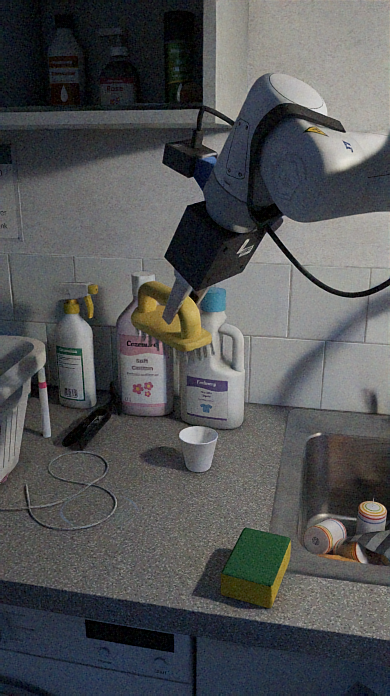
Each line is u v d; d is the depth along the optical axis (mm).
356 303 1169
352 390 1227
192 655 803
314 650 696
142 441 1121
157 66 1086
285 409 1254
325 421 1194
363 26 1025
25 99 1069
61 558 805
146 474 1010
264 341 1233
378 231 1127
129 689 849
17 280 1307
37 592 759
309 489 1156
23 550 820
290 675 766
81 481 988
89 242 1255
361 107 1066
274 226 603
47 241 1274
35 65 1096
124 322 1164
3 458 969
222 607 720
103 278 1264
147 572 779
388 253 1136
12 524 876
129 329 1163
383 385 1210
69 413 1236
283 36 1056
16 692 877
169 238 1216
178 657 804
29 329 1339
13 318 1339
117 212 1222
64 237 1263
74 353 1213
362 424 1181
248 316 1224
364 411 1235
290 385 1252
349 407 1240
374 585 754
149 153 1170
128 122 845
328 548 1030
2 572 777
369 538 985
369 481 1153
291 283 1184
